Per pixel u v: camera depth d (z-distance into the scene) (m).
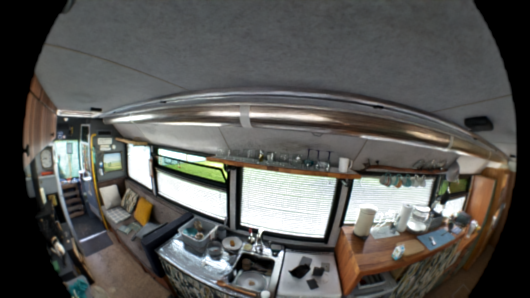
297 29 0.156
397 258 0.528
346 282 0.636
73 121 0.850
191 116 0.748
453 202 0.730
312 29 0.151
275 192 1.275
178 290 0.787
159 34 0.138
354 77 0.266
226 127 0.993
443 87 0.134
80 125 1.060
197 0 0.095
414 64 0.135
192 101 0.650
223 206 1.401
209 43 0.193
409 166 0.887
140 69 0.235
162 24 0.119
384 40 0.123
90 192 1.070
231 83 0.402
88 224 0.866
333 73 0.272
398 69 0.173
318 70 0.273
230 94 0.470
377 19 0.093
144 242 0.735
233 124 0.733
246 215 1.356
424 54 0.099
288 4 0.111
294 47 0.203
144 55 0.183
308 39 0.175
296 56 0.231
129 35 0.108
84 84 0.167
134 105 0.591
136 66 0.215
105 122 1.203
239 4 0.113
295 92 0.404
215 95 0.485
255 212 1.330
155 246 0.821
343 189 1.124
